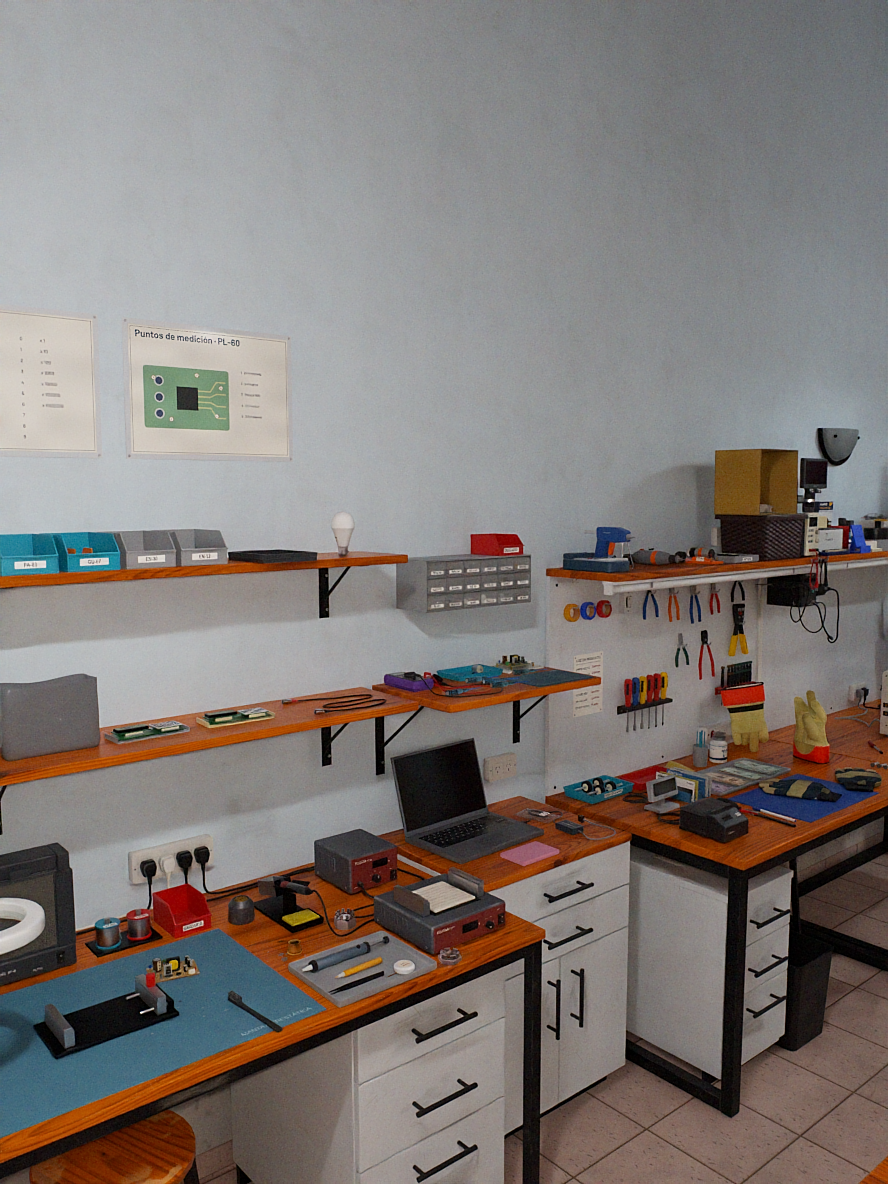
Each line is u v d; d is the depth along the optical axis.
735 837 2.772
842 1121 2.691
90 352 2.139
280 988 1.944
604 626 3.305
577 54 3.045
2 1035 1.766
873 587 4.533
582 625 3.232
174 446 2.283
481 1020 2.185
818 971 3.061
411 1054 2.056
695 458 3.596
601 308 3.204
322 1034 1.835
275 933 2.195
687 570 3.120
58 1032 1.727
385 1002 1.921
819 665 4.262
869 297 4.349
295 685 2.553
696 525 3.632
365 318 2.606
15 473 2.060
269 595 2.482
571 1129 2.673
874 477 4.500
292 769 2.566
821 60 3.958
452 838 2.685
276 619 2.501
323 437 2.550
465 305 2.827
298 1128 2.177
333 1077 2.040
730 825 2.754
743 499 3.440
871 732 4.012
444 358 2.792
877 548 3.973
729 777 3.352
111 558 2.001
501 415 2.952
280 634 2.512
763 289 3.802
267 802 2.524
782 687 4.076
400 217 2.654
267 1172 2.315
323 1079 2.074
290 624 2.529
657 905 2.956
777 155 3.799
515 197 2.921
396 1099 2.039
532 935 2.185
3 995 1.910
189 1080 1.652
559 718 3.194
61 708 2.161
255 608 2.459
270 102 2.375
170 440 2.275
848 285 4.222
